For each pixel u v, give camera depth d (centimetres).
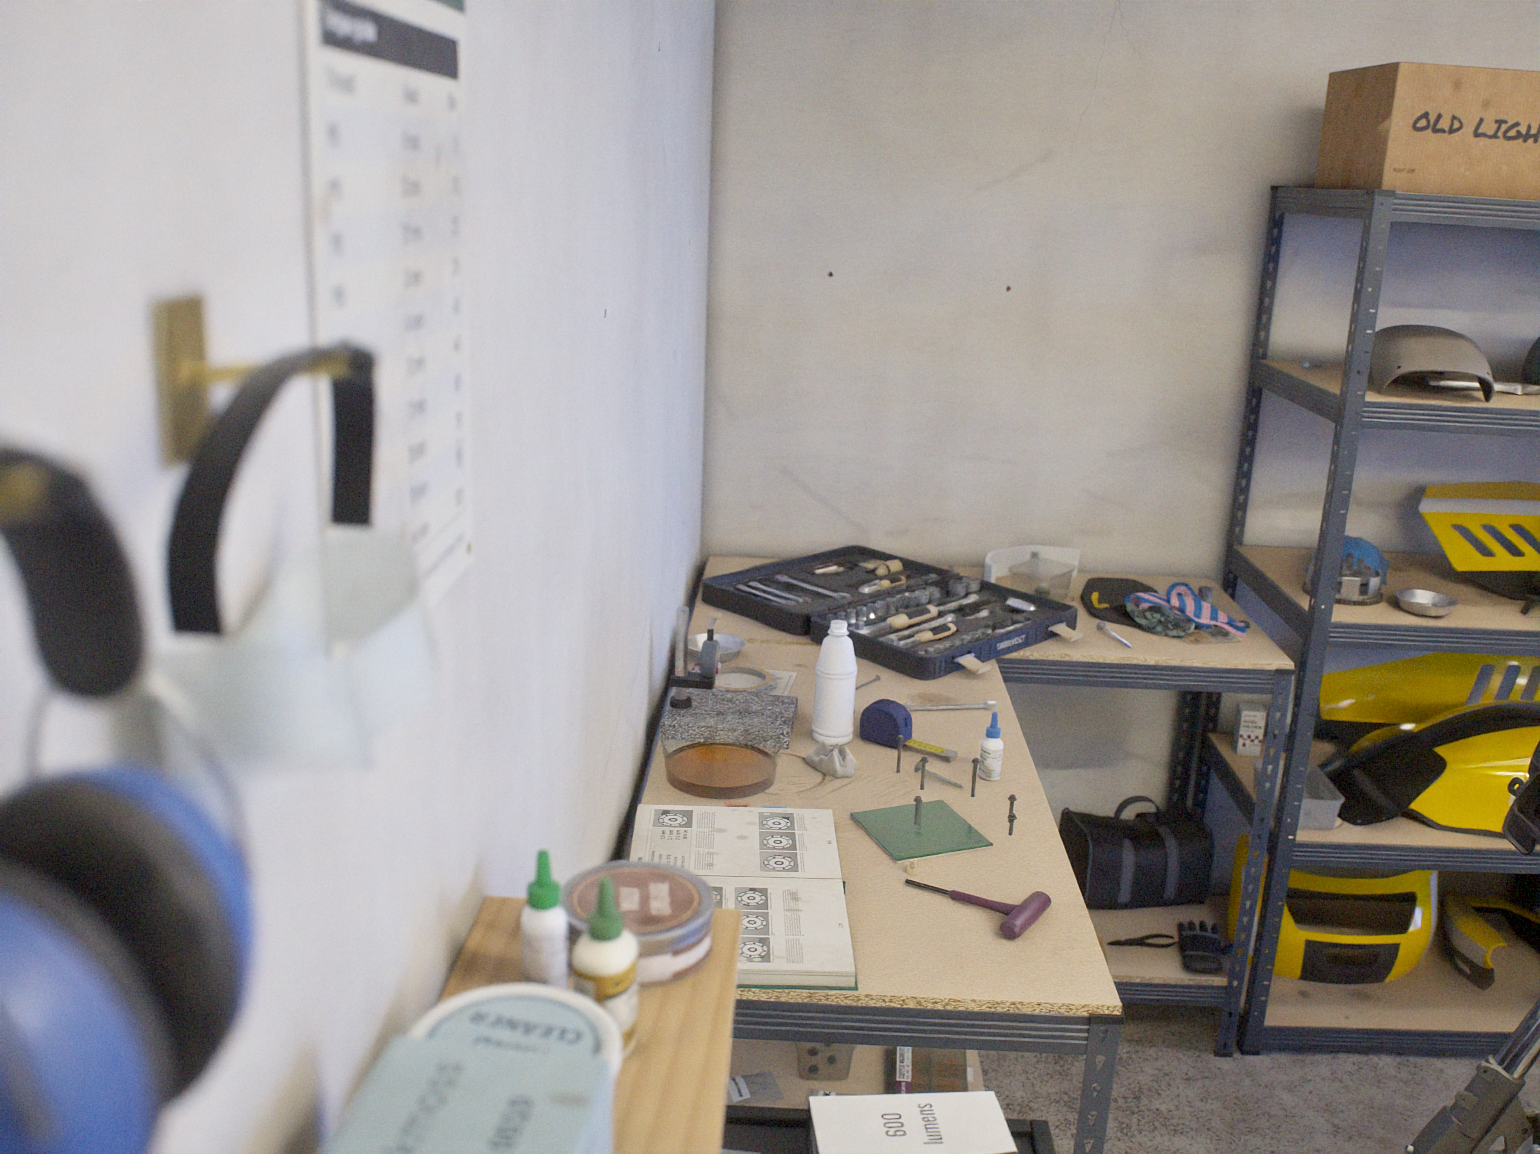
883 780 211.5
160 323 48.0
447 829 94.8
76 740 44.2
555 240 124.9
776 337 318.3
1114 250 310.3
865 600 284.5
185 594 44.2
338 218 66.2
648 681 225.4
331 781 70.0
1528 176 259.3
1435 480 322.0
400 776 82.6
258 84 56.2
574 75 130.2
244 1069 59.5
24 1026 28.1
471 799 101.7
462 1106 63.2
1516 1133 181.0
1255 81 299.1
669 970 96.2
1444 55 296.0
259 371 47.2
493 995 83.5
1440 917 342.2
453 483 91.3
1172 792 343.7
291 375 46.5
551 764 135.9
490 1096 64.0
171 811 35.5
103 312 44.7
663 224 215.6
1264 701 338.5
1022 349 317.1
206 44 51.1
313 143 62.3
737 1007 156.9
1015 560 324.3
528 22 108.3
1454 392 274.5
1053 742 343.3
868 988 156.9
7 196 38.7
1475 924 314.8
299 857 65.7
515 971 97.5
